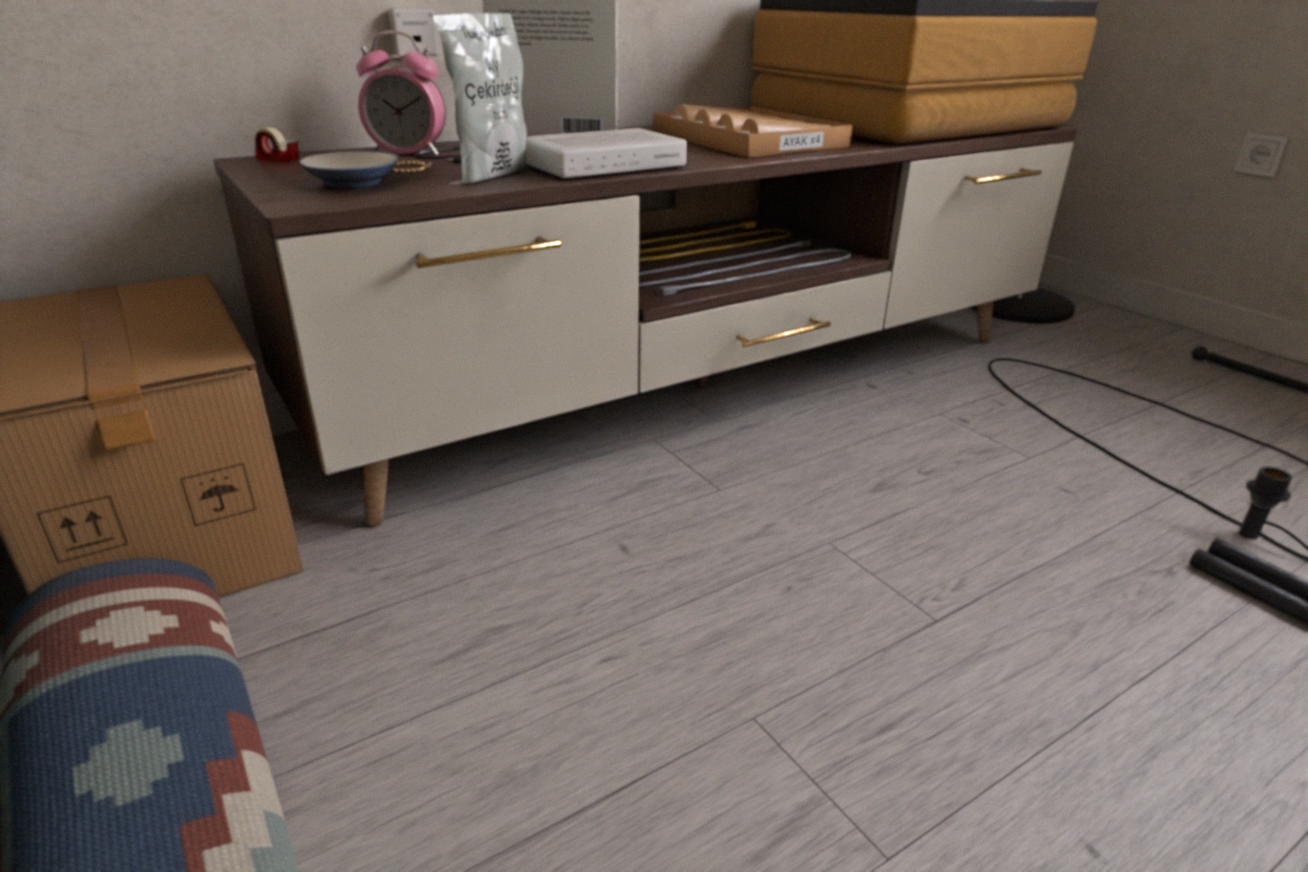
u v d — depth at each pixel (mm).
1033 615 1031
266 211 910
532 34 1226
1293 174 1706
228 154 1206
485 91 1023
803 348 1438
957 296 1621
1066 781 813
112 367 921
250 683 908
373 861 726
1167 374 1704
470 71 997
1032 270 1727
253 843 670
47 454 860
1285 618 1035
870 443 1419
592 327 1175
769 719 876
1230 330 1869
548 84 1258
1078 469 1354
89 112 1098
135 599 853
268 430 977
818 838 754
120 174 1145
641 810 776
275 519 1028
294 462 1329
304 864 722
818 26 1431
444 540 1149
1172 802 794
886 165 1423
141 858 637
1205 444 1438
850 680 928
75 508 896
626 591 1058
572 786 798
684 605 1036
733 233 1616
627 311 1197
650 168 1143
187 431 926
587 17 1206
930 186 1444
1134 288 2026
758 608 1034
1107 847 751
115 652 791
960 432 1461
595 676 926
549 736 851
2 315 1057
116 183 1147
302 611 1014
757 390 1600
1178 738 863
